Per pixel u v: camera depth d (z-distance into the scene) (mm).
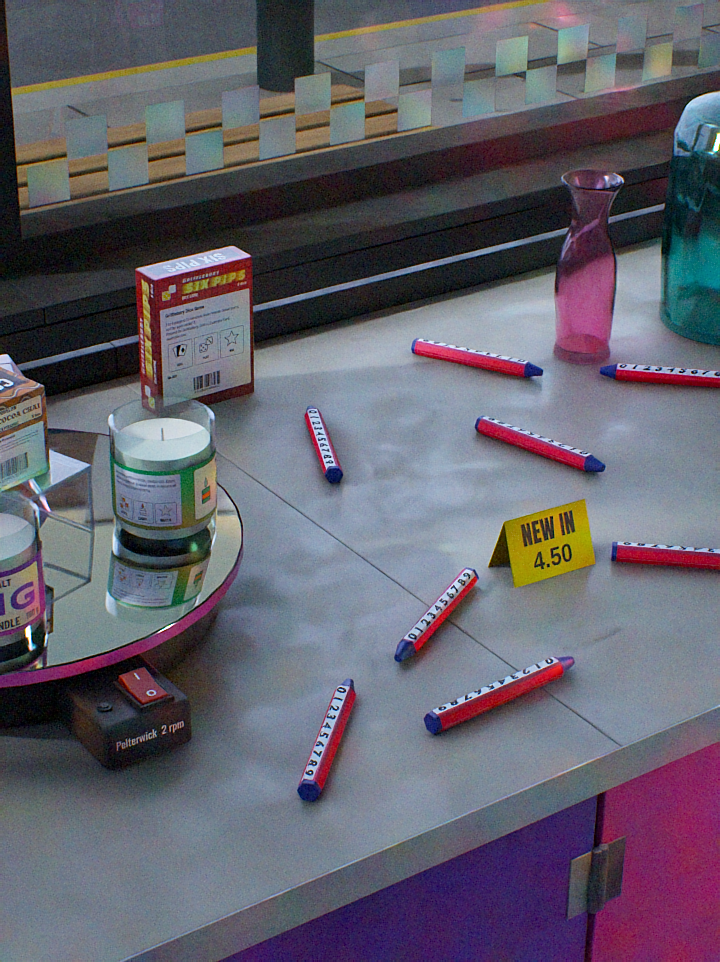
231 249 1651
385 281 1843
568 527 1431
